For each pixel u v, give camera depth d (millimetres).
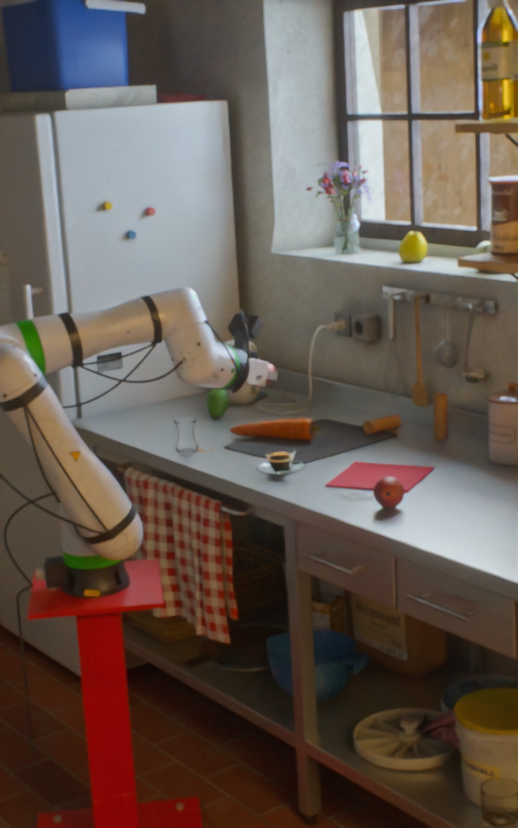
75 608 3024
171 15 4351
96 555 3070
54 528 4166
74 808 3535
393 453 3440
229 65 4148
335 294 3945
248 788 3586
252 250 4234
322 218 4192
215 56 4200
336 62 4090
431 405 3661
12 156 3926
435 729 3262
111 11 4014
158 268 4087
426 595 2801
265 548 4376
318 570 3118
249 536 4457
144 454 3600
